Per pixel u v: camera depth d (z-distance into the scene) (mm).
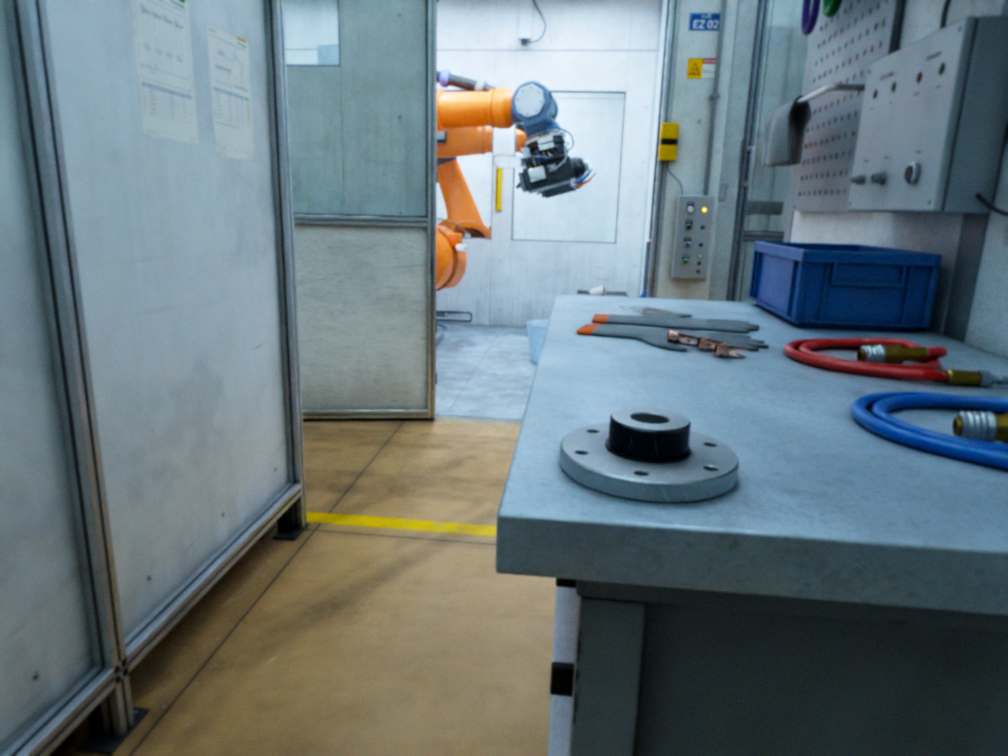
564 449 465
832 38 1550
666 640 511
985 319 947
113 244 1300
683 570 393
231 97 1704
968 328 986
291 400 2127
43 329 1139
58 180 1111
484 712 1439
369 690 1494
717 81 2868
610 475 424
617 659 466
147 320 1416
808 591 388
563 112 7881
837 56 1513
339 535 2185
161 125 1427
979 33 892
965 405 626
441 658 1606
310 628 1706
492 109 4452
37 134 1069
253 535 1866
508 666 1584
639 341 928
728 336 945
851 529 389
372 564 2015
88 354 1191
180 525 1579
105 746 1317
